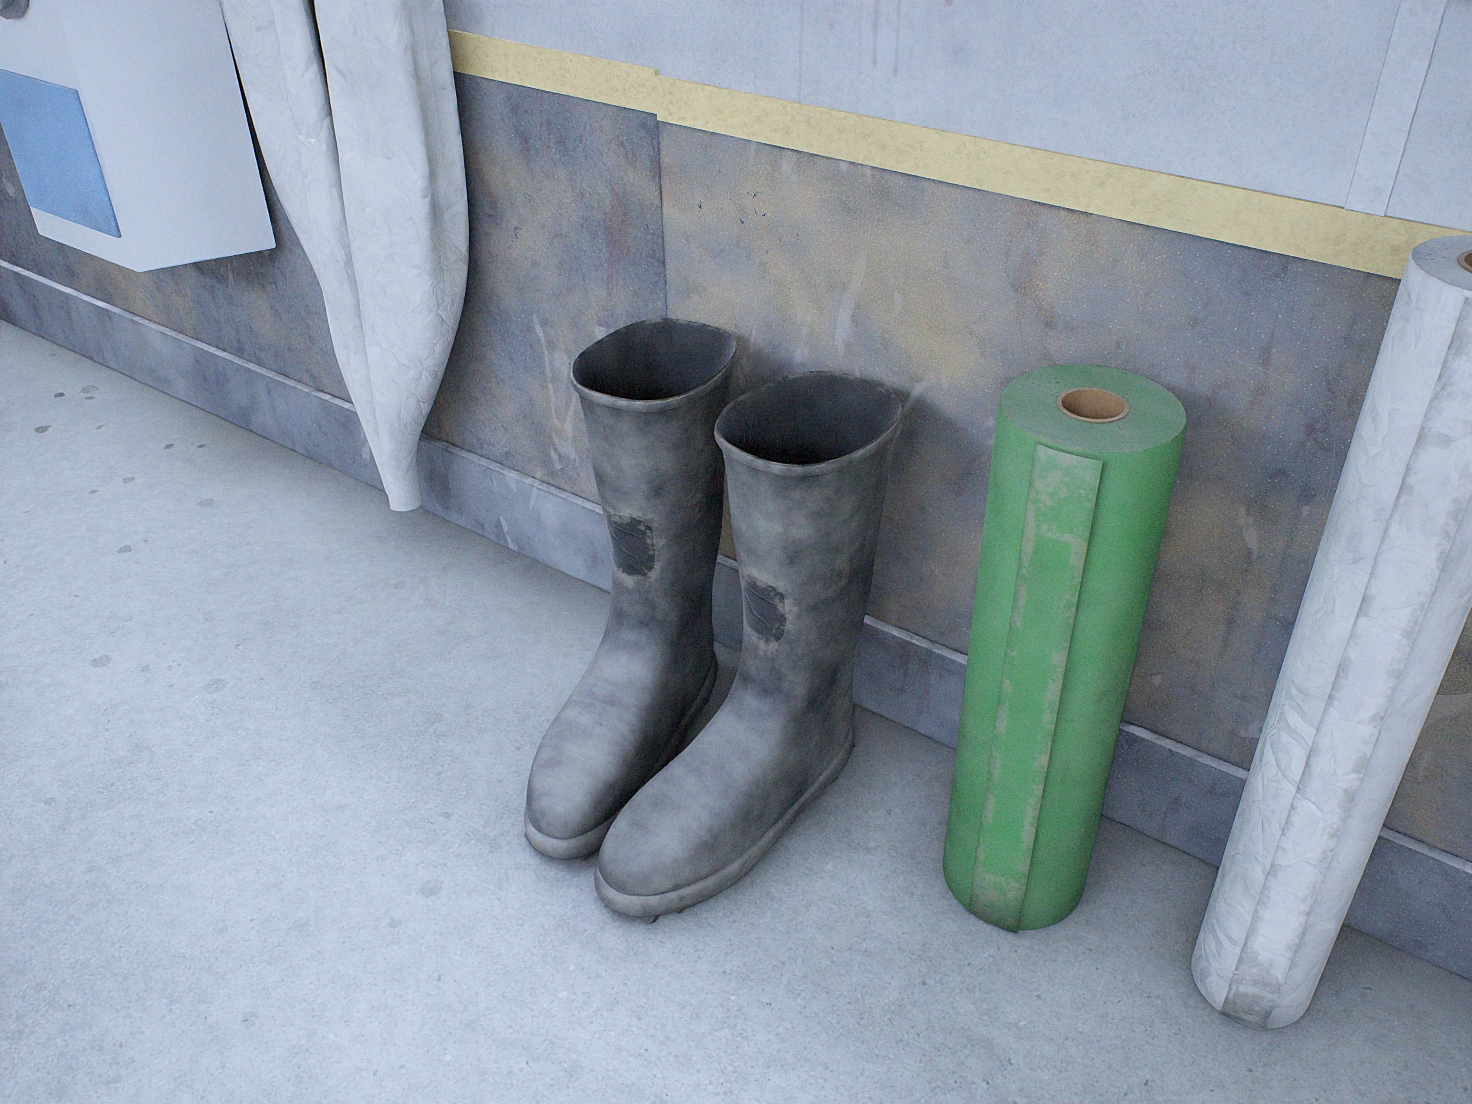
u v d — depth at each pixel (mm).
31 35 1324
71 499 1608
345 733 1256
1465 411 668
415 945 1050
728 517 1270
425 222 1205
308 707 1287
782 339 1118
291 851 1134
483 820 1161
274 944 1052
